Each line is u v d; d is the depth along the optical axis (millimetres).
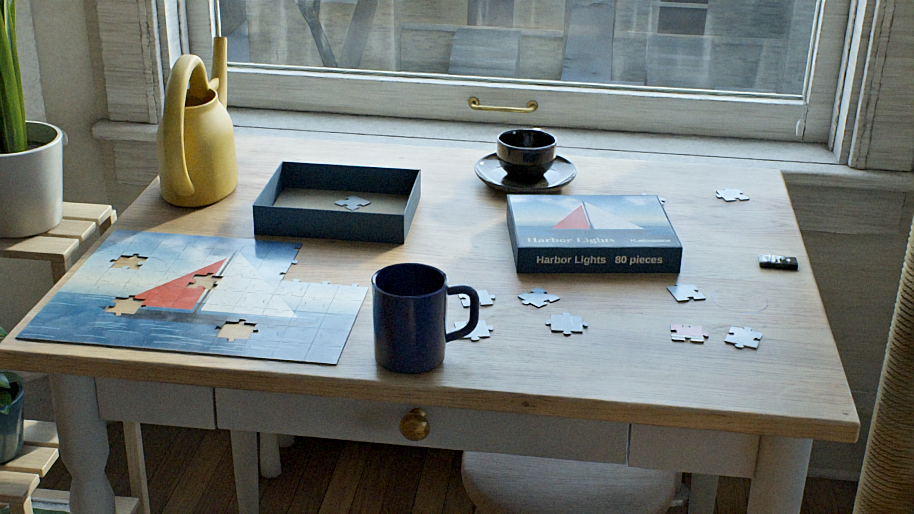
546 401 1239
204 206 1654
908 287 1589
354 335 1342
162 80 2178
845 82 2086
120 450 2389
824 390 1259
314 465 2357
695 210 1678
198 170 1625
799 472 1282
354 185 1703
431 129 2208
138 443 2039
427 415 1326
